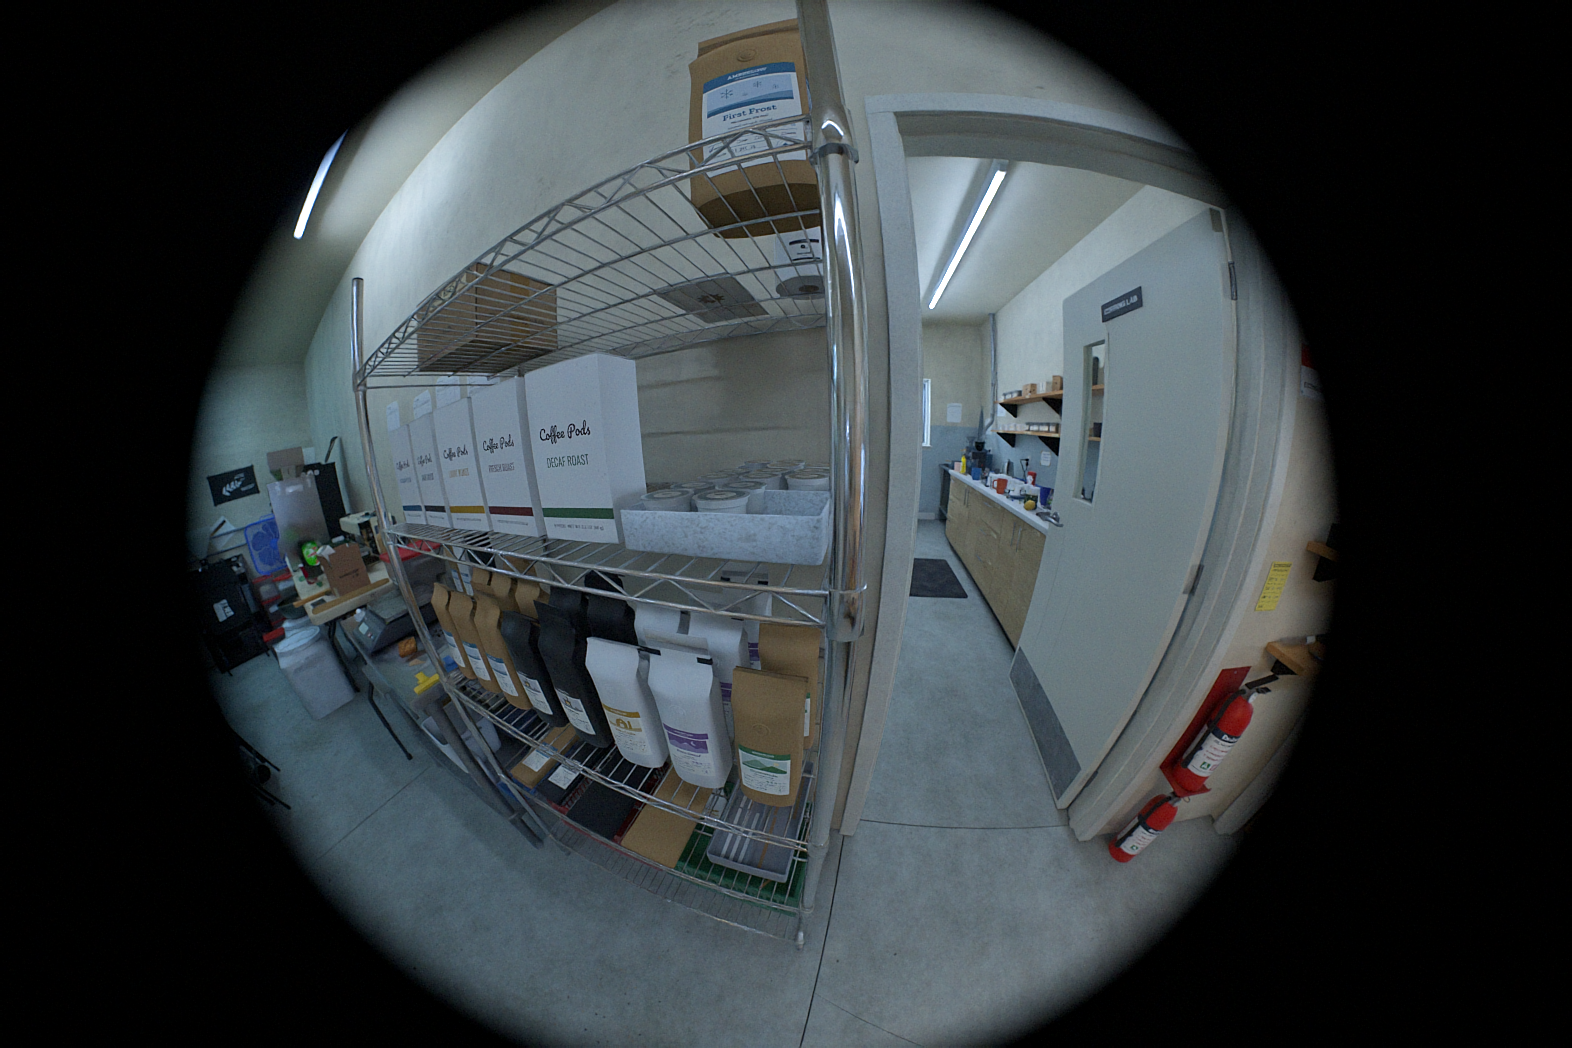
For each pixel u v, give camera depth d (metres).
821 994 0.460
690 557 0.786
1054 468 2.338
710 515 0.271
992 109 0.302
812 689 0.446
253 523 1.367
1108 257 1.226
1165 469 0.620
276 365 1.461
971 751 1.229
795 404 0.615
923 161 1.132
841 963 0.540
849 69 0.346
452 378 0.887
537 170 0.581
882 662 0.707
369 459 0.429
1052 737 1.040
